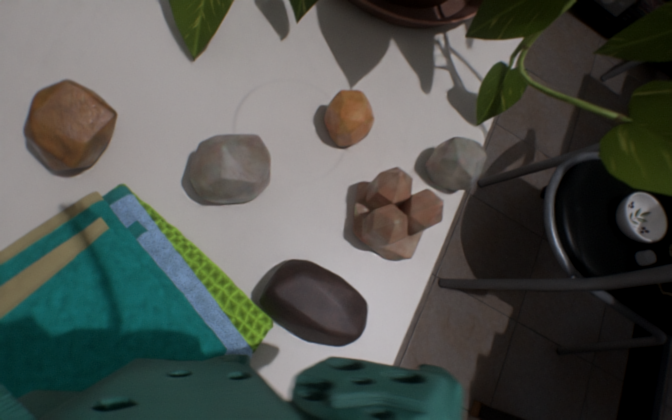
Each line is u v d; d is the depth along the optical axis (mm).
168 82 270
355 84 307
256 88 285
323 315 227
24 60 249
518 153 1452
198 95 273
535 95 1550
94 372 196
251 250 254
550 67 1614
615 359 1327
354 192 283
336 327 228
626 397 995
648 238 855
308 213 271
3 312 195
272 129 280
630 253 874
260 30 299
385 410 51
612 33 1664
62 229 219
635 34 236
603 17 1632
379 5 329
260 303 233
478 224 1329
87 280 206
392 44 327
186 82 273
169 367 56
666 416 1319
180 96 269
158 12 281
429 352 1170
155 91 266
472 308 1243
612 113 239
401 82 319
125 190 235
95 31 266
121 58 266
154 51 273
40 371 190
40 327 195
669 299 869
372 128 301
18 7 257
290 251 261
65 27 262
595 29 1751
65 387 191
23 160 234
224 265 248
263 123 279
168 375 54
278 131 281
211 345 210
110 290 208
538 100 1547
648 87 219
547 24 228
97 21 268
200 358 207
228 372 56
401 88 317
